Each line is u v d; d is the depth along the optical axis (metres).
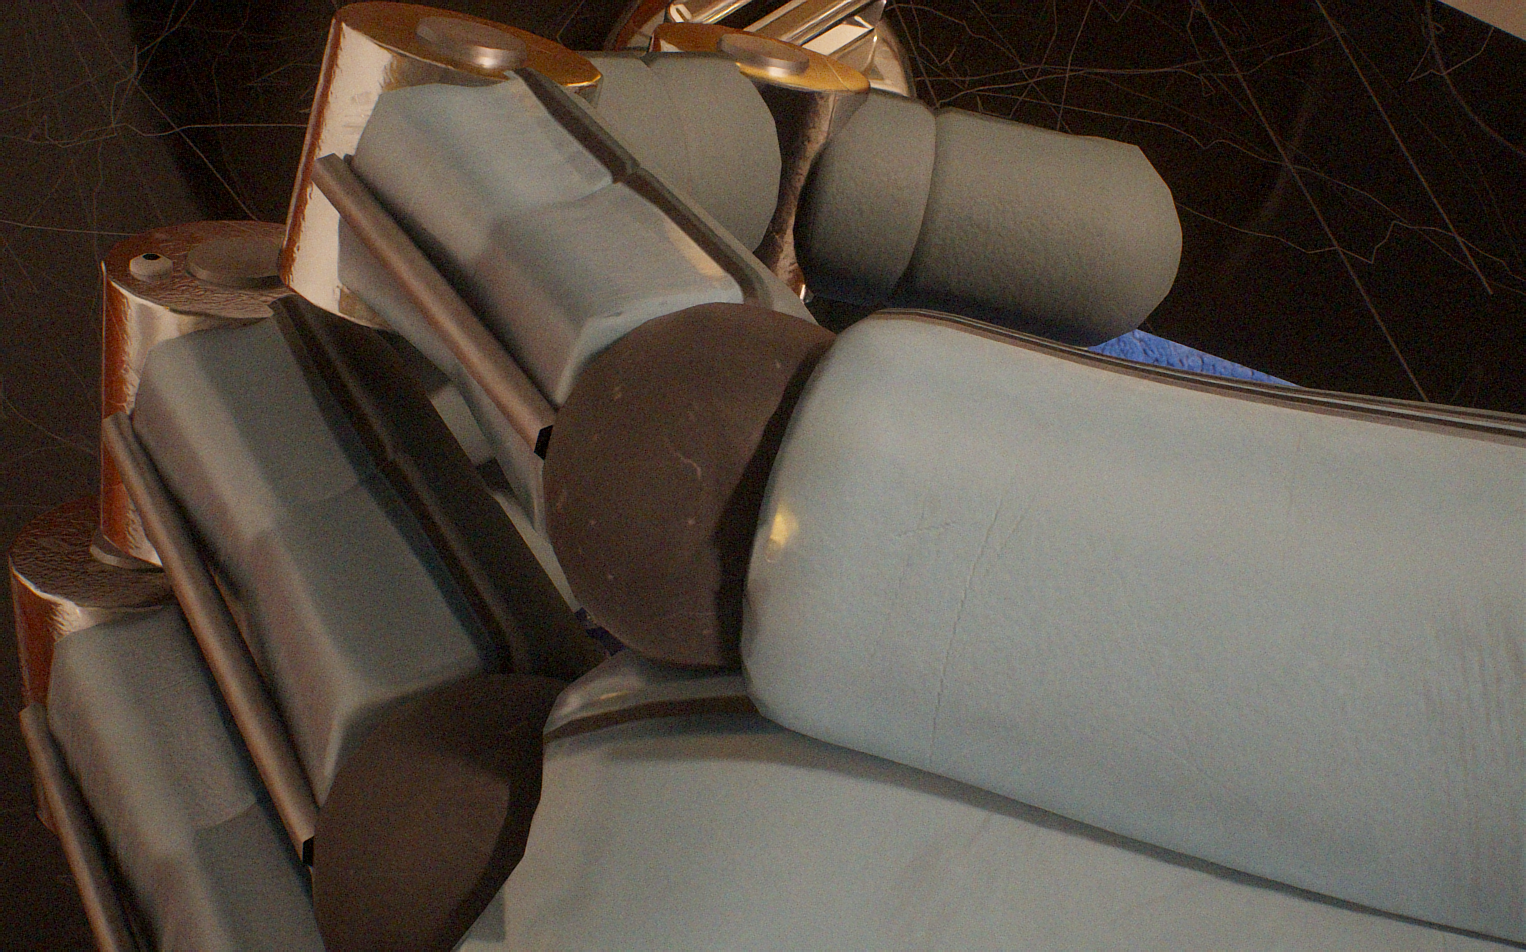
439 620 0.186
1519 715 0.154
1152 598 0.157
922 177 0.230
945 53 0.411
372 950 0.173
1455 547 0.156
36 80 0.396
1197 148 0.410
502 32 0.213
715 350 0.166
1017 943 0.161
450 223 0.193
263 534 0.201
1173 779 0.159
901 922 0.162
